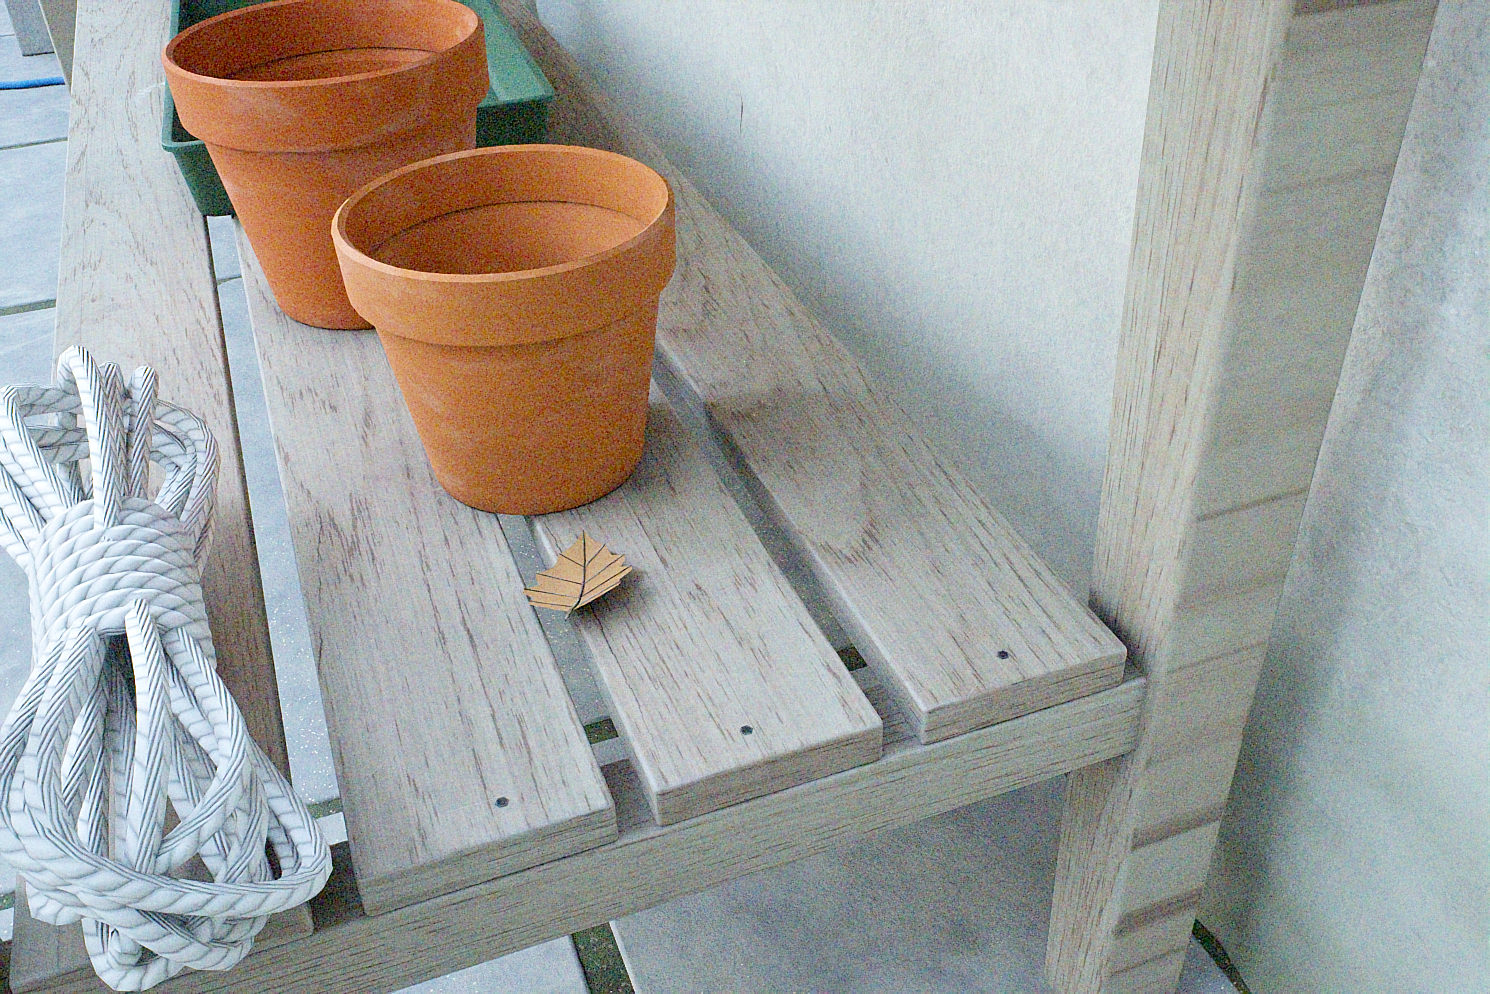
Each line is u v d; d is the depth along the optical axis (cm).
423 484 57.9
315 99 60.4
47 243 139.1
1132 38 56.6
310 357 67.4
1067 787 57.7
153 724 35.4
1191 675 49.3
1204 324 41.4
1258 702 58.4
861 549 53.3
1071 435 68.2
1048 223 65.6
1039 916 68.1
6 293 129.8
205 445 52.9
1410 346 46.4
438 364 50.8
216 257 135.1
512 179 58.4
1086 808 56.5
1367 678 51.8
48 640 41.4
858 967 66.0
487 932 43.9
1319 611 53.8
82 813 40.7
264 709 46.9
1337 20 36.0
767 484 57.2
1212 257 40.3
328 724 46.3
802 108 91.7
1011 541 53.5
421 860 41.3
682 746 44.9
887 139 80.0
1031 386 71.0
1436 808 49.8
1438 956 51.5
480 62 66.0
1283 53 36.0
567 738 45.3
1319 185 38.9
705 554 53.4
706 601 51.0
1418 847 51.1
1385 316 47.2
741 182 106.1
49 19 146.0
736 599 51.0
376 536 55.0
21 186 152.0
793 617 50.1
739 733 45.3
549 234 59.0
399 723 46.1
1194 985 64.6
